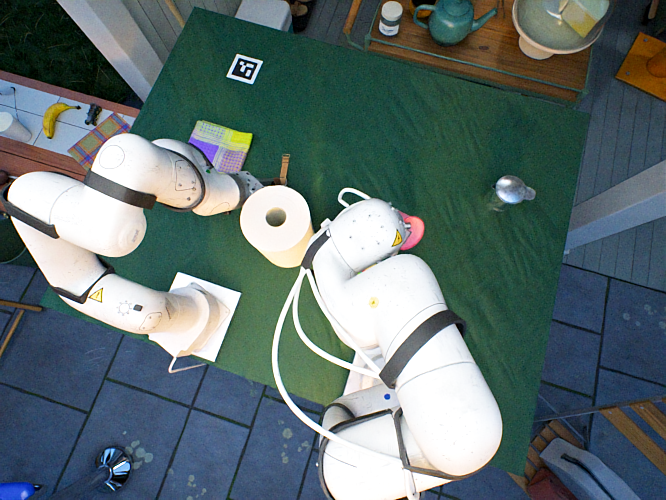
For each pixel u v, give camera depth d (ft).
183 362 5.535
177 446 5.267
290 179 3.051
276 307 2.791
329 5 7.158
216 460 5.207
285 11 5.761
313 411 5.370
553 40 3.293
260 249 2.241
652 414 3.091
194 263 2.879
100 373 5.505
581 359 5.514
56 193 1.395
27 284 5.849
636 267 5.855
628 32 6.958
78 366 5.532
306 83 3.278
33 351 5.588
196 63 3.336
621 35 6.943
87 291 1.822
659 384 5.439
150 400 5.407
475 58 3.659
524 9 3.379
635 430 3.269
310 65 3.324
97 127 4.371
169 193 1.644
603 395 5.390
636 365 5.491
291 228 2.260
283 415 5.344
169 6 4.298
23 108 4.443
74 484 4.411
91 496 5.106
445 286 2.824
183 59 3.347
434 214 2.968
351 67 3.317
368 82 3.277
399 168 3.070
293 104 3.226
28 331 5.661
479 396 0.894
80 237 1.386
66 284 1.800
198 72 3.312
